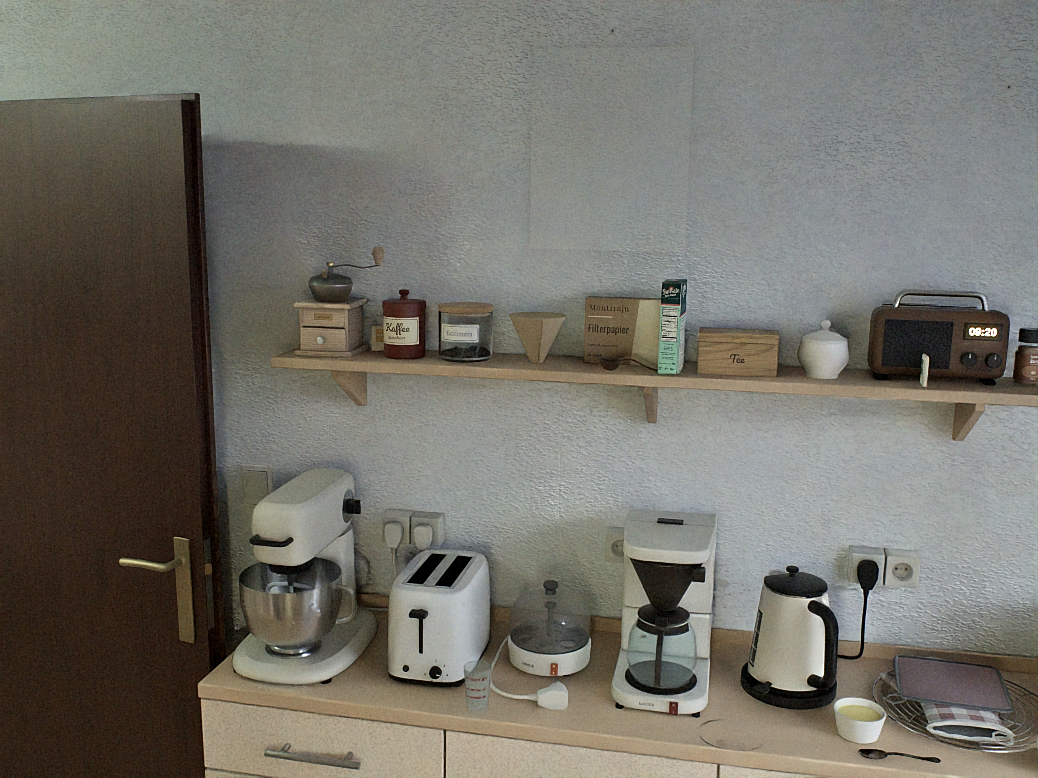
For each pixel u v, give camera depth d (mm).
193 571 2143
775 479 2055
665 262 2021
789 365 2006
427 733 1832
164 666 2225
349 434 2239
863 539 2039
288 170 2154
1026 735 1758
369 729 1857
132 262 2060
